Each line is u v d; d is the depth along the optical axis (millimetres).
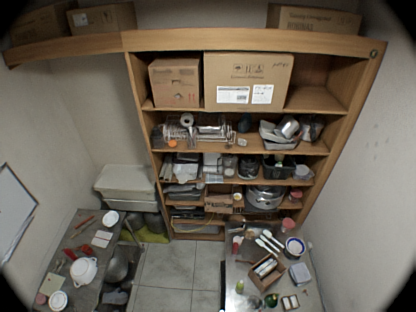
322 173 1805
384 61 1121
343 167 1608
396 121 1057
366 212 1301
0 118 1273
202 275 2454
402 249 947
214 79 1260
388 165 1121
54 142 1866
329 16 1088
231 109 1391
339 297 1492
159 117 1957
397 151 1051
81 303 1415
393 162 1081
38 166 1671
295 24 1132
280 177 1933
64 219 2004
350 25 1108
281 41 1133
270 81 1250
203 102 1518
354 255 1383
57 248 1752
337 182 1689
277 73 1216
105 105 1998
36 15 1118
